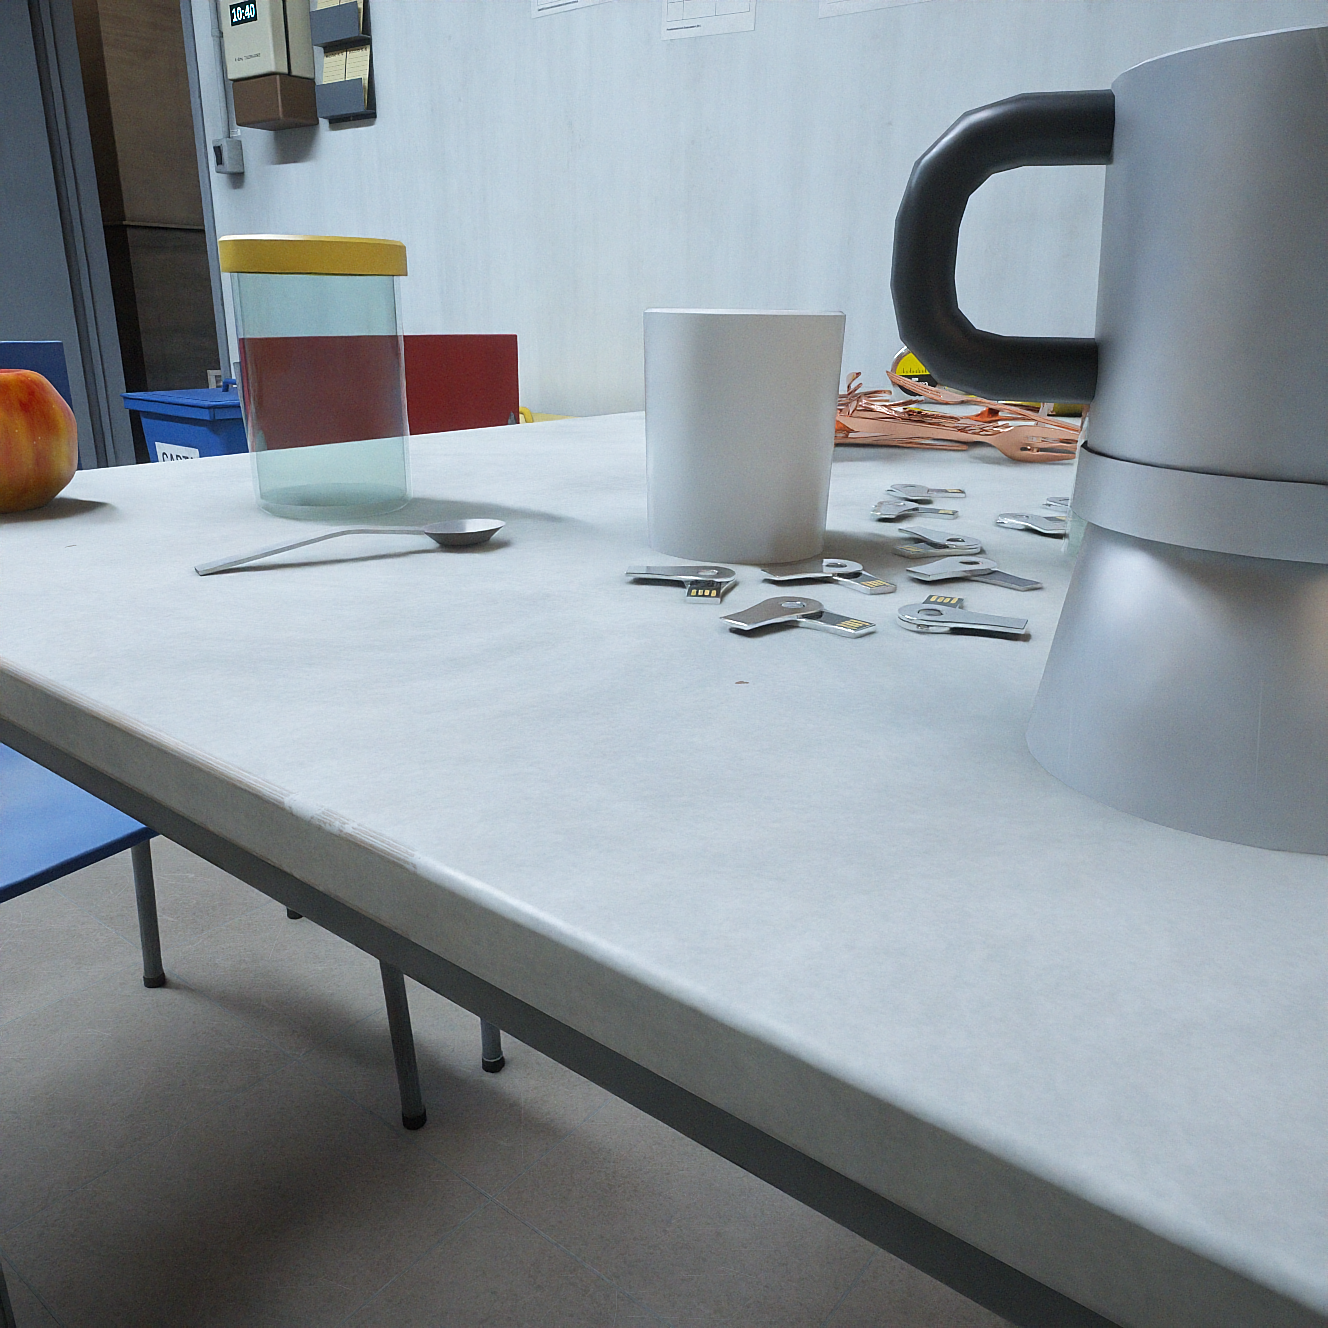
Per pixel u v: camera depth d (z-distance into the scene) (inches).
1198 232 7.64
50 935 59.30
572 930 7.10
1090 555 9.32
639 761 9.67
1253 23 57.95
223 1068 49.32
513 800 8.88
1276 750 8.14
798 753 9.90
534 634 13.29
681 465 16.82
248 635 13.08
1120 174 8.33
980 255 69.73
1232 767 8.28
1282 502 7.69
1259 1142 5.36
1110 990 6.53
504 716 10.67
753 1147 7.30
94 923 60.49
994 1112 5.53
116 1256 39.61
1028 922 7.24
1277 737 8.12
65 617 13.68
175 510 20.54
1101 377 8.88
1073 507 9.55
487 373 62.01
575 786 9.16
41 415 19.45
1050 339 9.24
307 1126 45.95
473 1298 38.17
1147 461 8.39
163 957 57.49
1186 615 8.36
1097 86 63.25
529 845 8.16
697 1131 7.61
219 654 12.37
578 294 90.83
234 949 58.29
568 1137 45.57
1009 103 8.69
